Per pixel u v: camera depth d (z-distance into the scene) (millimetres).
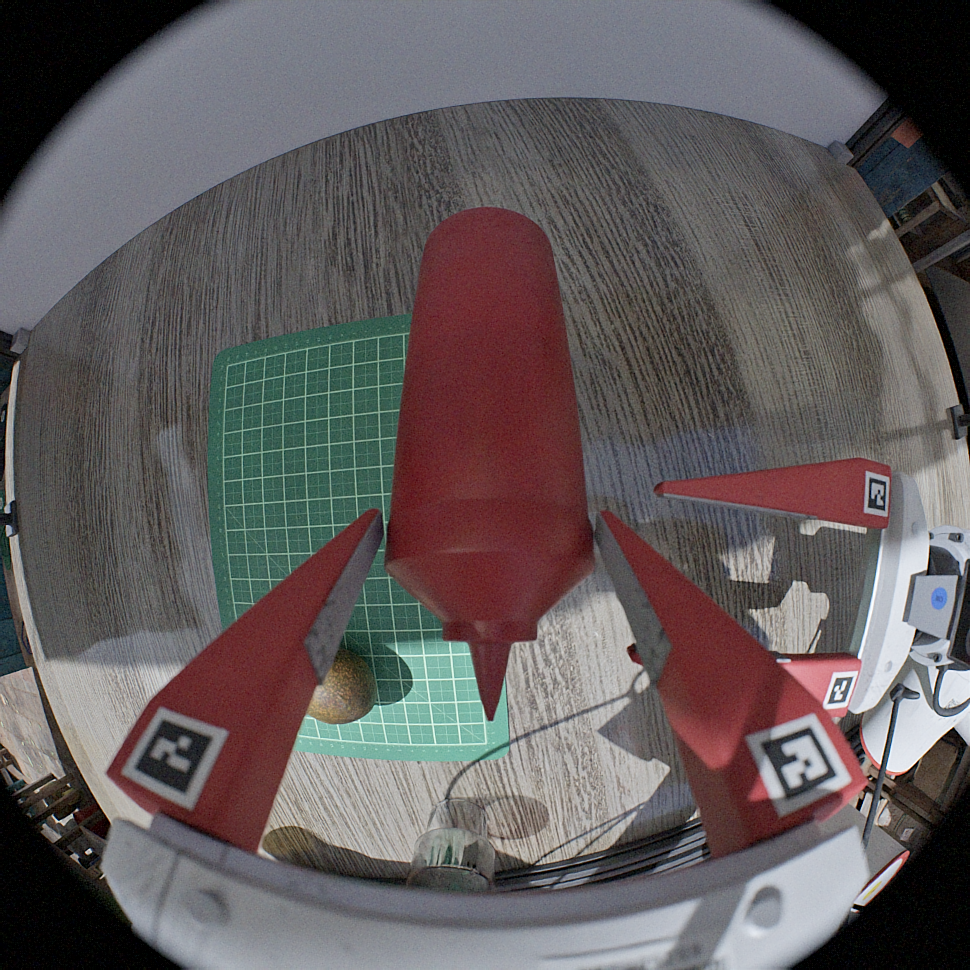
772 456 369
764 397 371
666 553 366
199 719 54
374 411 371
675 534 367
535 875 338
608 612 365
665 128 386
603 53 296
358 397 372
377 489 369
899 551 114
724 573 365
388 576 366
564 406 151
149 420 377
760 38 189
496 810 358
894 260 378
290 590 97
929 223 964
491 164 384
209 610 369
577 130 386
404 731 360
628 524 368
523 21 242
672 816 354
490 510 123
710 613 88
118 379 381
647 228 379
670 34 238
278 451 371
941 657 100
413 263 379
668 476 369
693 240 378
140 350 381
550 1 206
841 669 121
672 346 374
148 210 358
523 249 175
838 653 133
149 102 181
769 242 378
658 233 379
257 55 203
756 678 66
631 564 112
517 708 362
